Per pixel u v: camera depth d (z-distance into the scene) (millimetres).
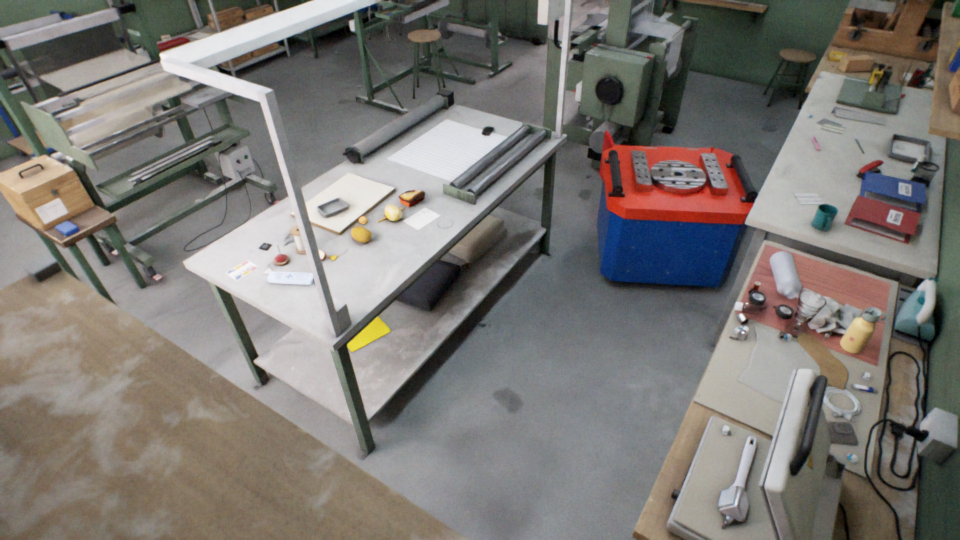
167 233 3979
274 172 4586
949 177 2658
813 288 2185
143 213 4170
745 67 5740
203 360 3093
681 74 4654
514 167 2941
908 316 1965
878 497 1559
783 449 1247
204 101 3418
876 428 1715
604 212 3452
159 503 634
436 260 2545
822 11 5113
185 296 3484
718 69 5895
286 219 2617
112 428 709
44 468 668
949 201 2489
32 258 3788
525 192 4311
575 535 2349
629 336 3183
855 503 1547
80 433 704
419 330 2942
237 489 645
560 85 2969
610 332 3208
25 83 3320
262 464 669
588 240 3851
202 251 2446
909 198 2518
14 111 3293
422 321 2991
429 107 3332
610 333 3202
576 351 3105
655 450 2641
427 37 5275
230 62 5895
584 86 4152
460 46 6710
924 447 1515
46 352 806
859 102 3332
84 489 648
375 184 2799
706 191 3146
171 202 4275
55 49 3378
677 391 2893
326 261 2383
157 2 5396
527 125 3171
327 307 1948
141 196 4139
